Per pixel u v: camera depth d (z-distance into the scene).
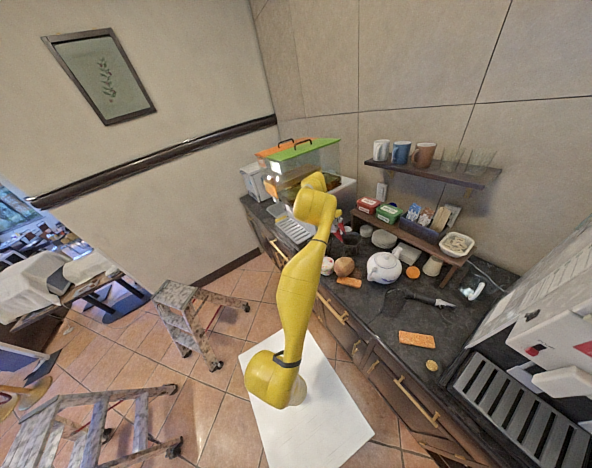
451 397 0.437
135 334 1.919
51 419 0.754
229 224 2.104
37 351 1.887
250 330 1.708
